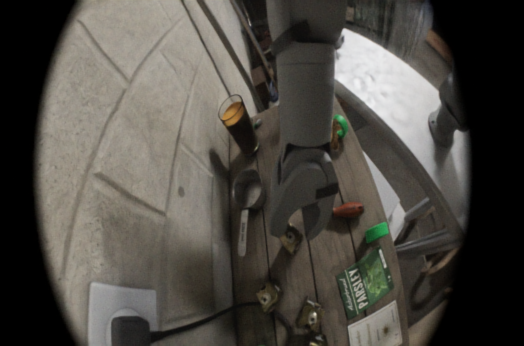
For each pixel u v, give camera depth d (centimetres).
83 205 8.2
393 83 31.9
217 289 26.1
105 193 11.0
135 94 16.8
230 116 34.1
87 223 8.3
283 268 28.5
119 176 13.1
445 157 17.5
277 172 20.8
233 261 33.5
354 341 16.6
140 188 16.0
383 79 34.2
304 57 10.3
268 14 10.7
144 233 15.1
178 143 25.6
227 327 24.9
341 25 8.9
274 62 196.4
